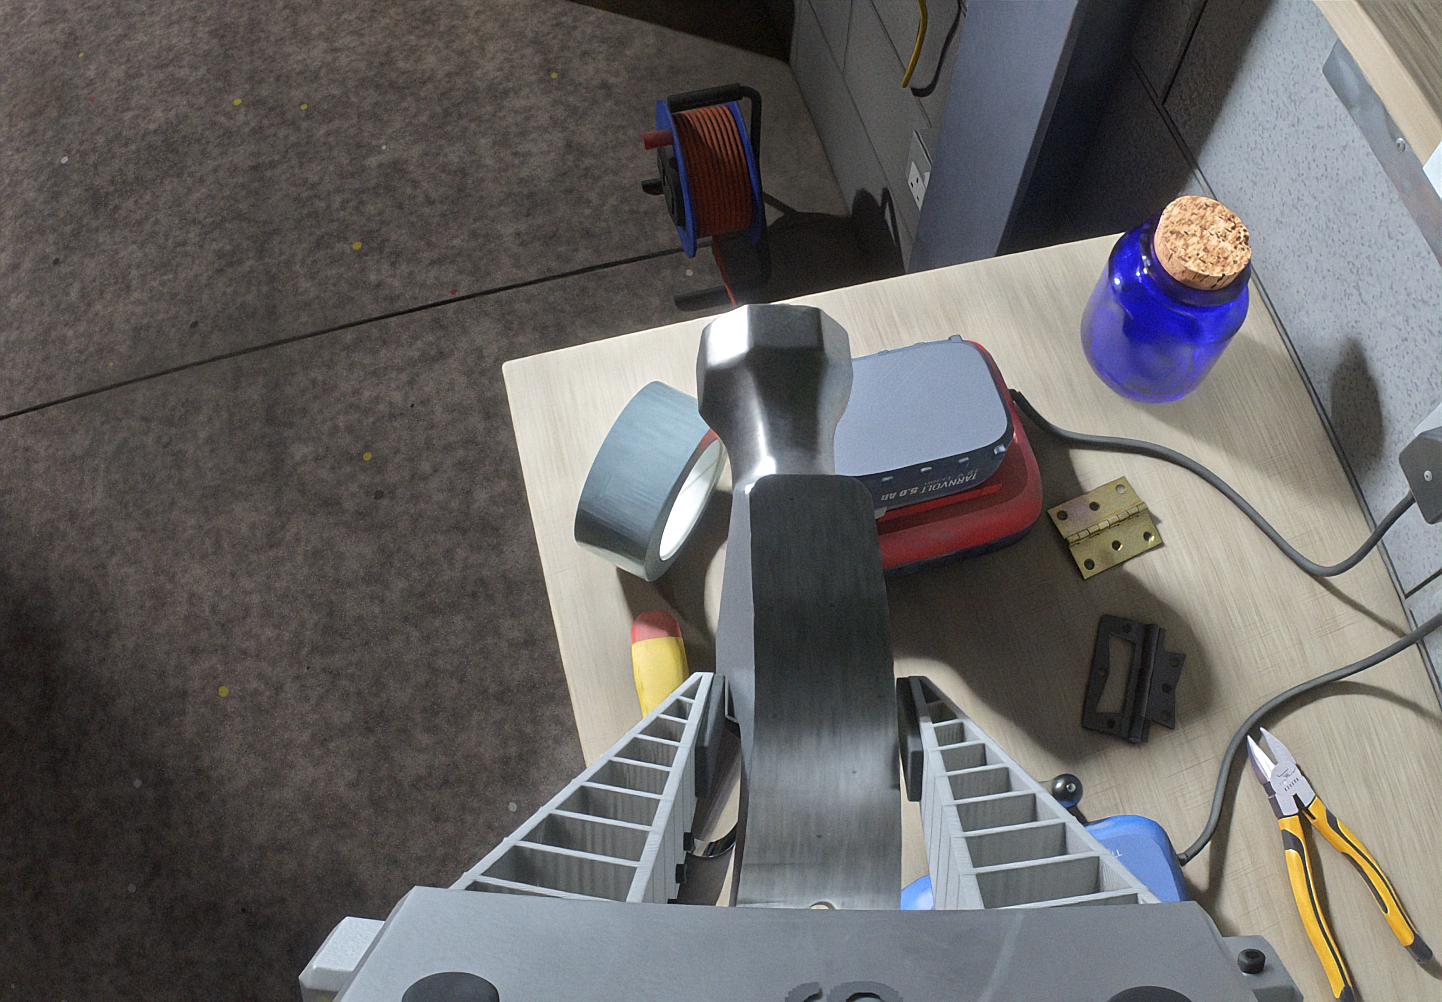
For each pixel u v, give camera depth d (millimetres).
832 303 830
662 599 739
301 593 1688
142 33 2194
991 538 718
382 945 75
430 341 1866
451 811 1557
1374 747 690
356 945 98
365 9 2194
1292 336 809
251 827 1541
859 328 821
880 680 174
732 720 203
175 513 1742
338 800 1561
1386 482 729
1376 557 746
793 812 170
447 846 1536
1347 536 753
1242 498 759
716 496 769
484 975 72
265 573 1701
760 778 169
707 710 182
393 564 1708
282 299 1904
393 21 2176
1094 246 852
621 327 1874
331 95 2096
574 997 69
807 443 201
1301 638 723
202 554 1713
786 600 177
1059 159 1063
